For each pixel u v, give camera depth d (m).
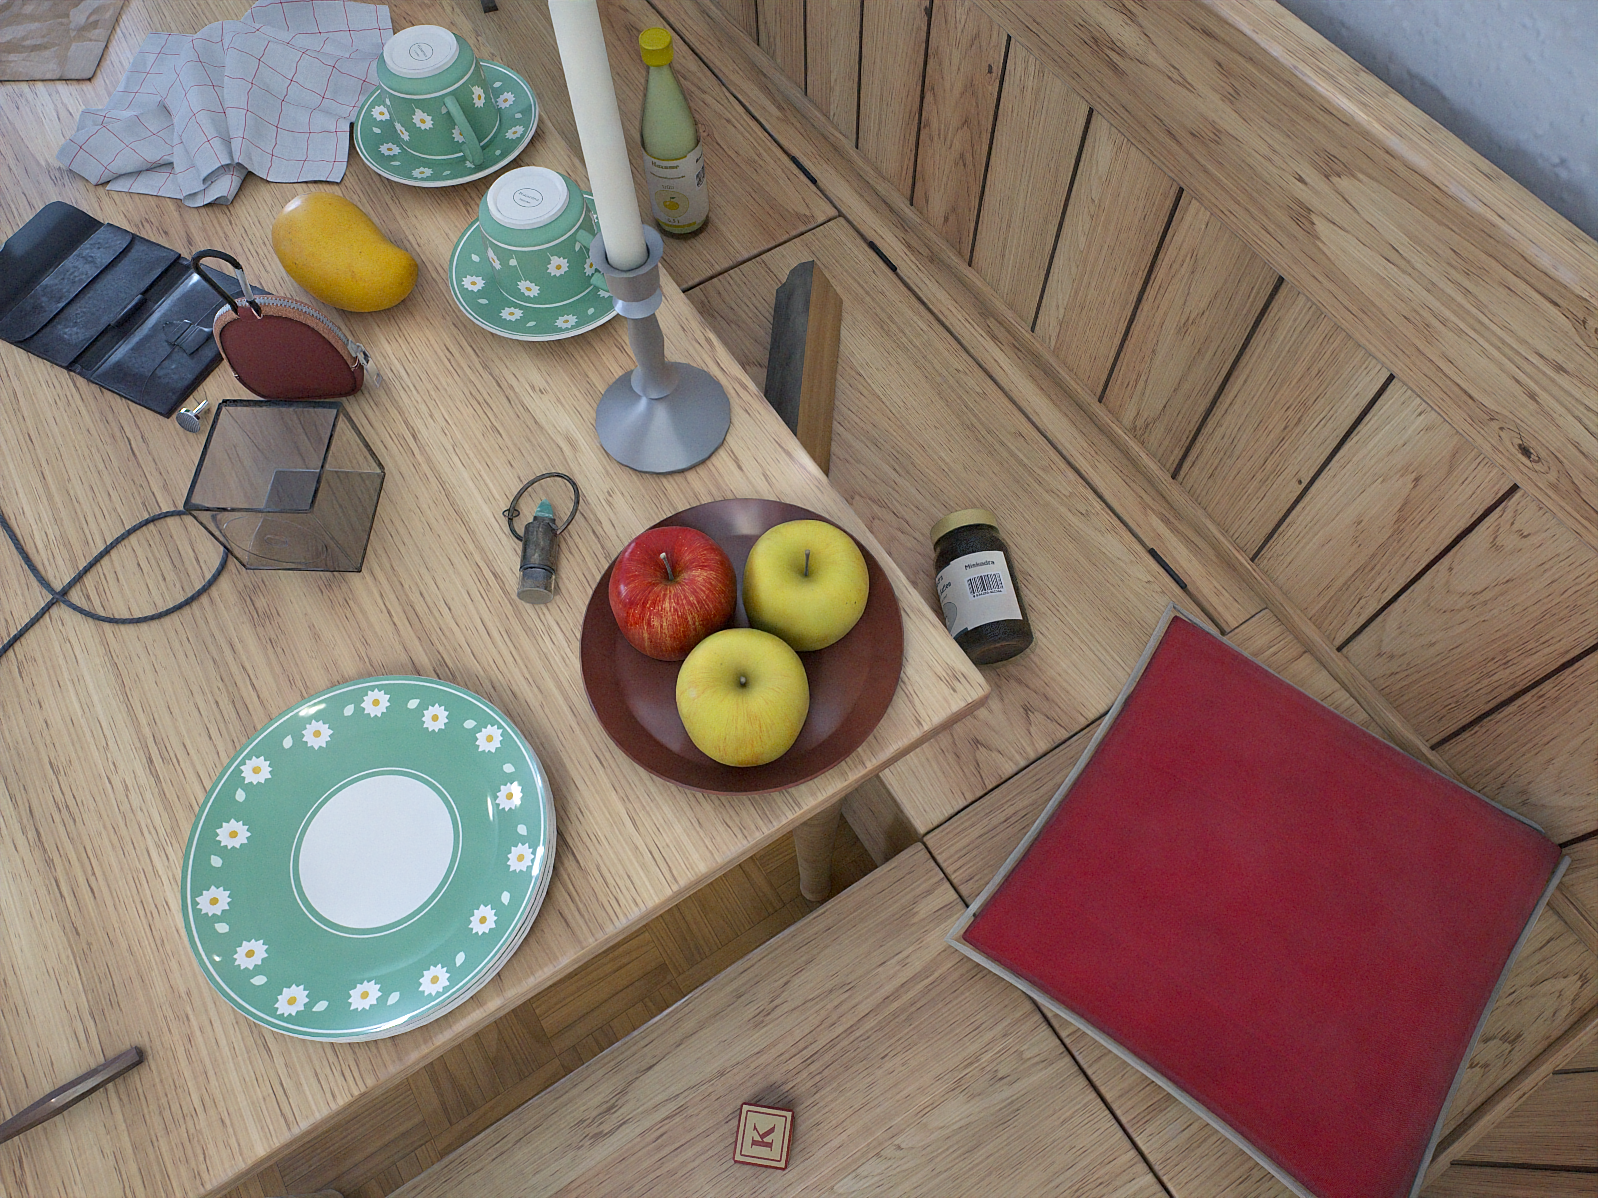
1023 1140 0.803
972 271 1.164
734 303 1.173
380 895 0.573
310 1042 0.562
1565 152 0.636
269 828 0.588
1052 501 1.054
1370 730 0.944
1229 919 0.771
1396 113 0.664
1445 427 0.737
